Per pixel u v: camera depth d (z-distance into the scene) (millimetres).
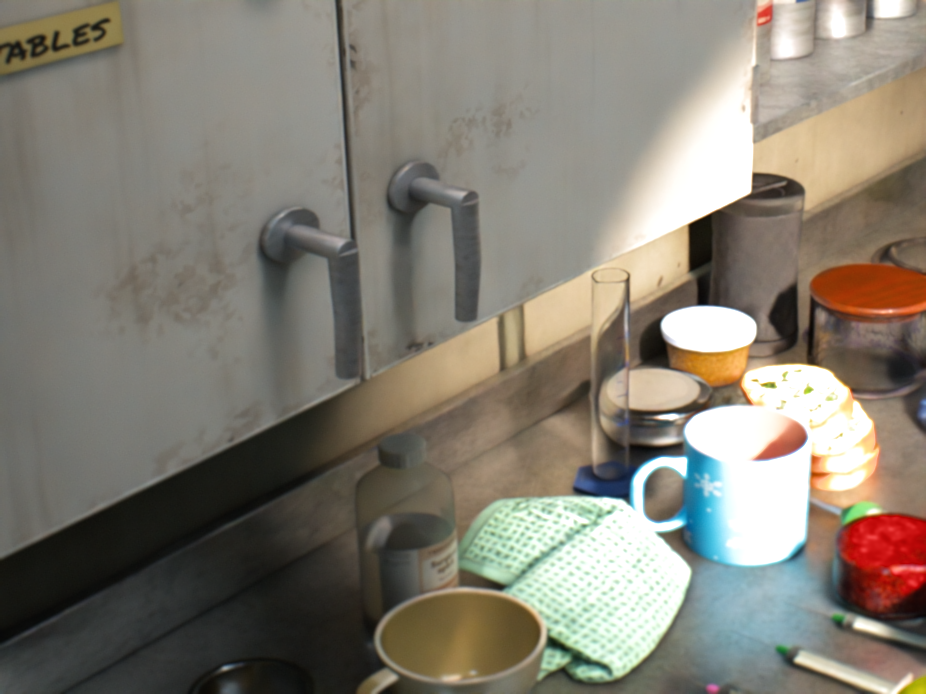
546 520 1370
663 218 1247
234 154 909
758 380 1577
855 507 1426
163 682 1254
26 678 1211
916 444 1584
